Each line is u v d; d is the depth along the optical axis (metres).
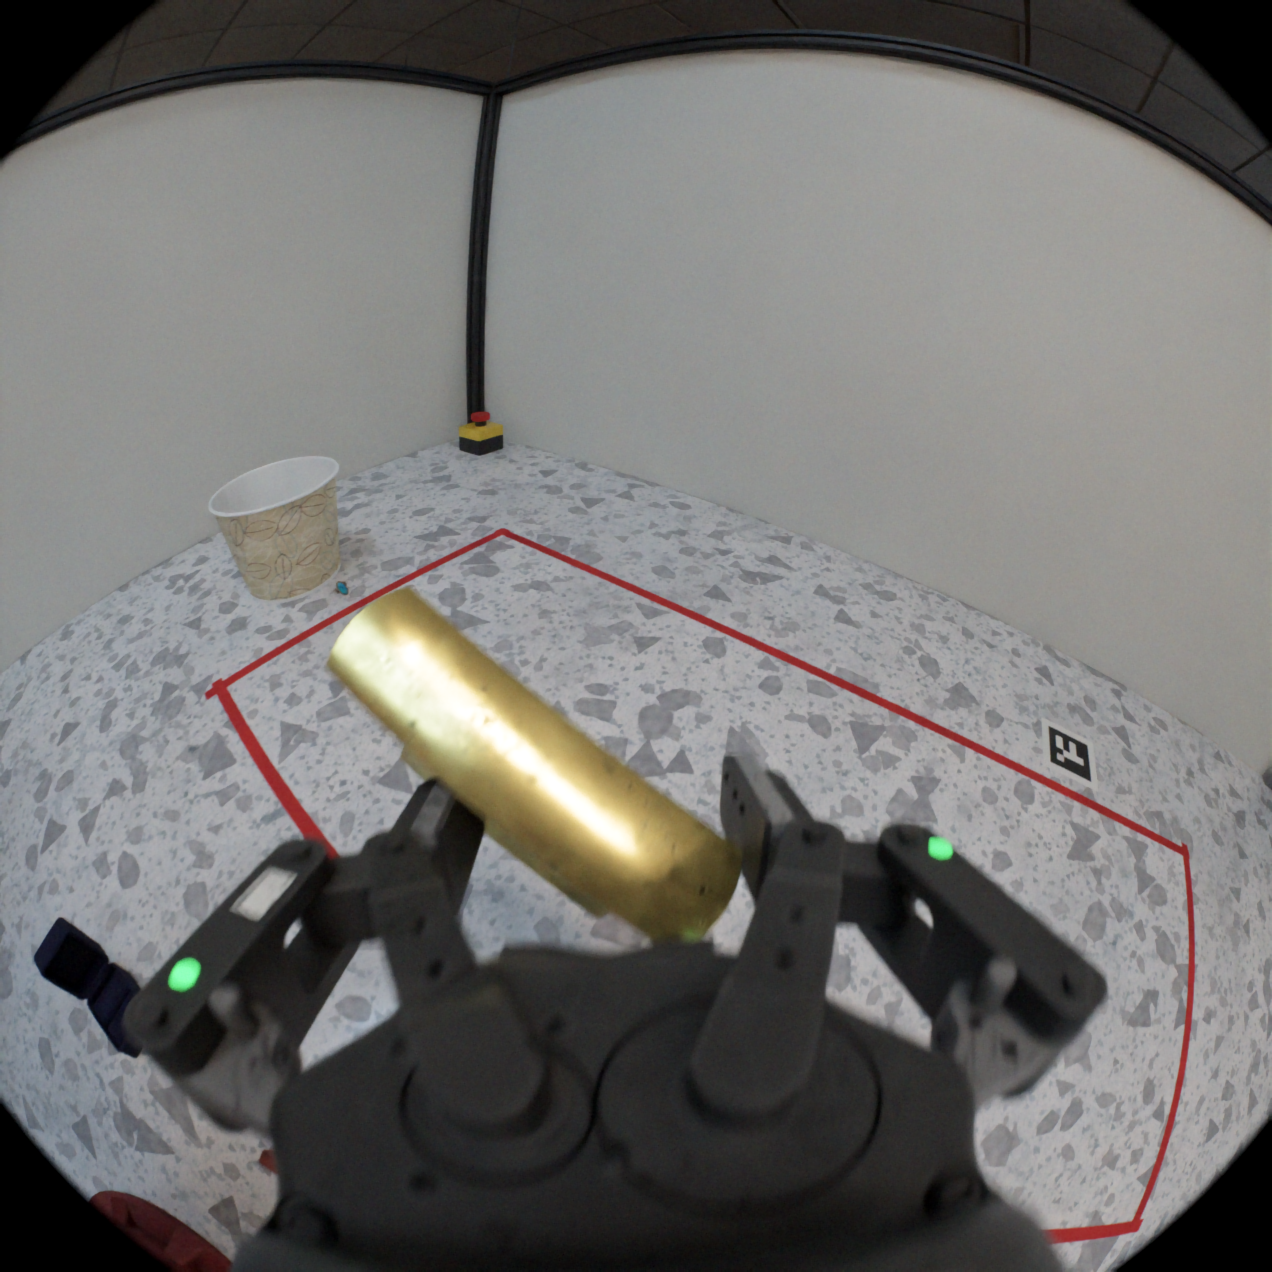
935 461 0.635
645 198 0.652
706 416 0.809
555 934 0.301
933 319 0.537
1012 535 0.610
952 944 0.063
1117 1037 0.185
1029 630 0.649
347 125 0.468
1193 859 0.307
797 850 0.086
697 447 0.847
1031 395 0.505
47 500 0.364
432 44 1.382
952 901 0.066
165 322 0.435
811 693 0.514
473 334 0.953
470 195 0.767
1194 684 0.477
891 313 0.566
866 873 0.084
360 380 0.814
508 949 0.064
